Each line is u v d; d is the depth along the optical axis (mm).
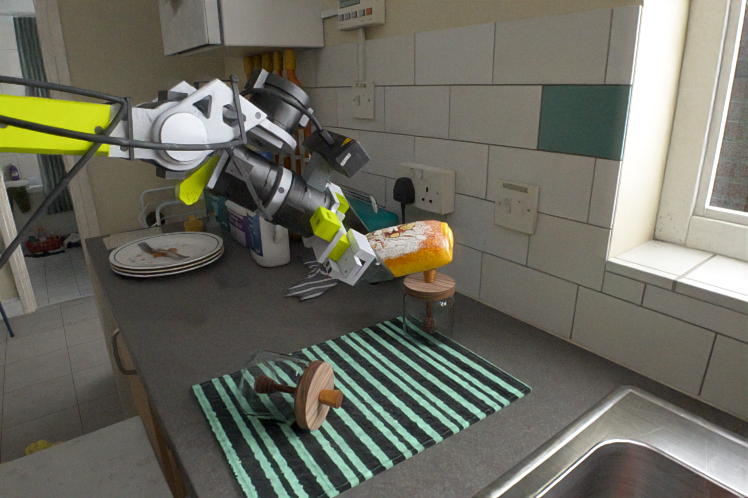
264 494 485
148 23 1590
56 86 311
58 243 4114
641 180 693
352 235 480
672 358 635
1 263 314
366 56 1051
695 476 497
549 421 588
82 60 1503
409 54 937
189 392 661
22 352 2449
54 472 551
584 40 643
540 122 730
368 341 781
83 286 3303
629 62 601
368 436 567
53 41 1426
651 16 594
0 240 2722
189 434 578
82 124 333
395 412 609
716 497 481
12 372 2267
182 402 639
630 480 556
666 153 725
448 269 980
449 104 881
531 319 827
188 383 681
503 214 819
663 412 591
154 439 1205
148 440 608
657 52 627
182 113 379
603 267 695
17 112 303
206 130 400
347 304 924
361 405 624
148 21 1588
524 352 744
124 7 1533
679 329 620
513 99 762
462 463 526
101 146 346
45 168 4037
